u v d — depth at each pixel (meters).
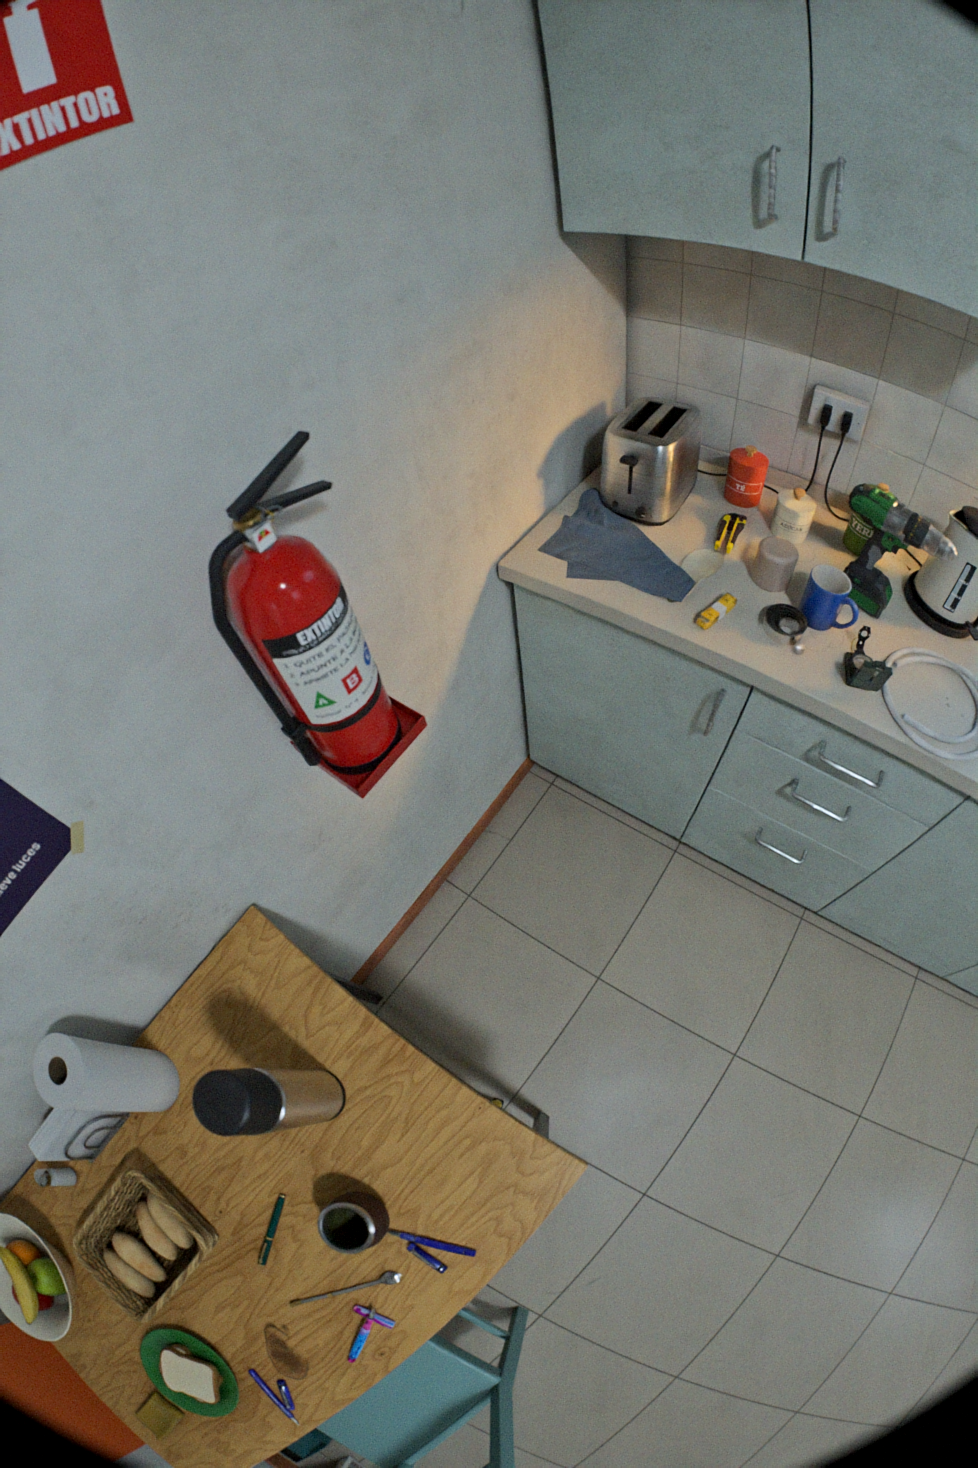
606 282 0.932
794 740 0.919
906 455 0.868
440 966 1.460
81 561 0.443
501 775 1.640
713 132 0.456
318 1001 0.759
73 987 0.606
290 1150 0.616
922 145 0.294
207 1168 0.594
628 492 1.042
